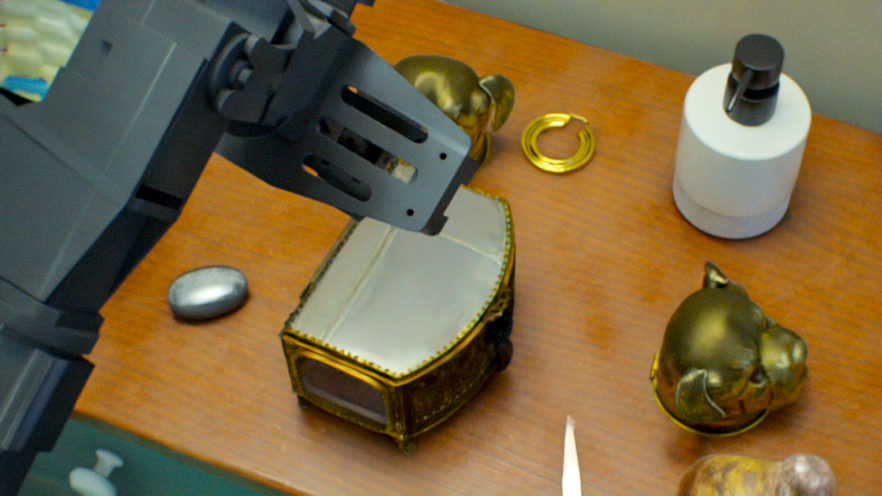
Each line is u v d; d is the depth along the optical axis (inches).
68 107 18.46
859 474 34.98
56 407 19.07
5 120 18.63
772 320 35.06
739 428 35.60
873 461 35.16
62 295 18.53
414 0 43.12
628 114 40.82
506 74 41.59
